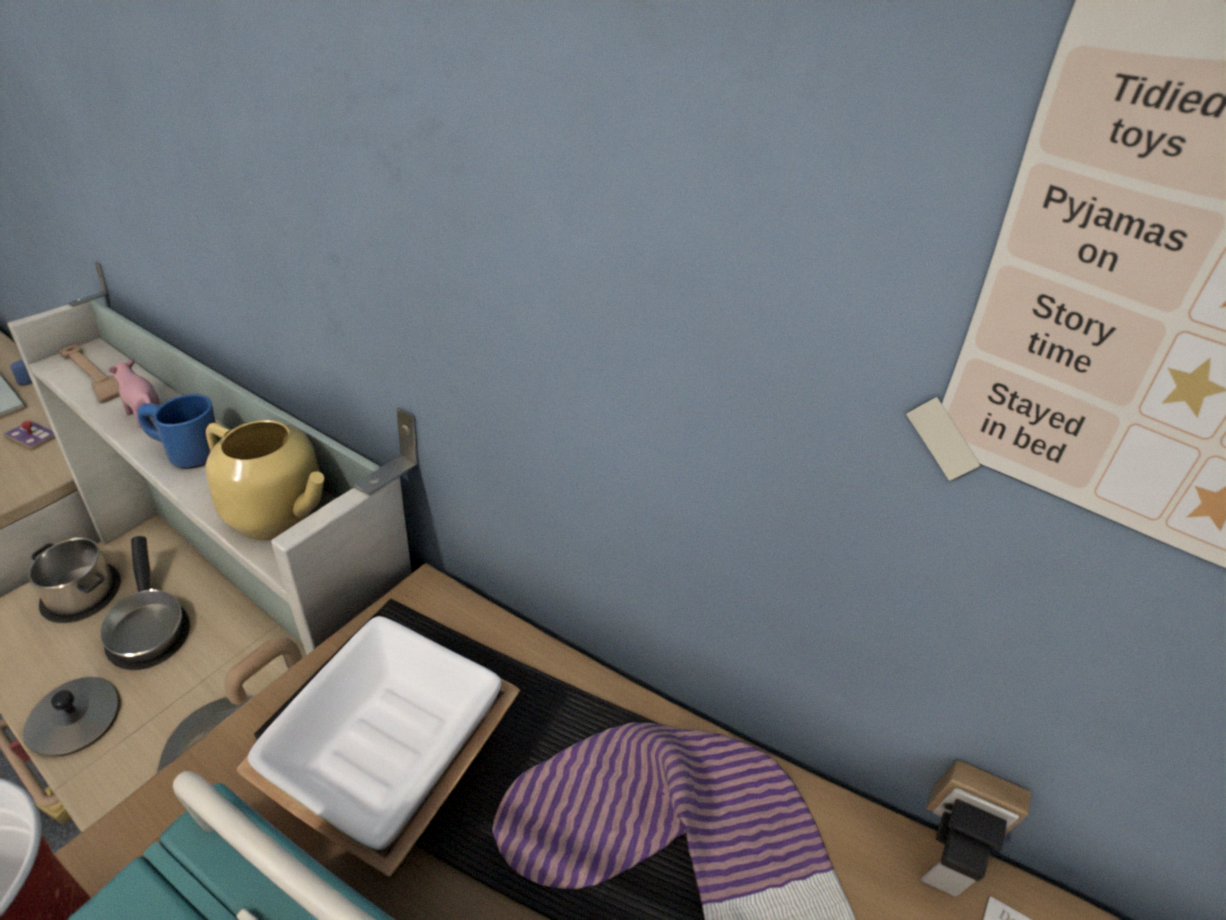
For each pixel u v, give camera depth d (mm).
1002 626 276
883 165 219
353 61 321
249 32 352
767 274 265
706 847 312
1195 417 194
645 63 246
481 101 294
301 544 383
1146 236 180
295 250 425
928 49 191
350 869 290
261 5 336
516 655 418
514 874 298
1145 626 237
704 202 264
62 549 708
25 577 714
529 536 426
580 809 329
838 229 240
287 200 405
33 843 183
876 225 232
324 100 346
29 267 826
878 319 249
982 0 175
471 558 474
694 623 383
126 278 620
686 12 227
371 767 316
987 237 211
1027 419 231
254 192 422
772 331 276
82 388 584
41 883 190
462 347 379
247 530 425
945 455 256
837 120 220
